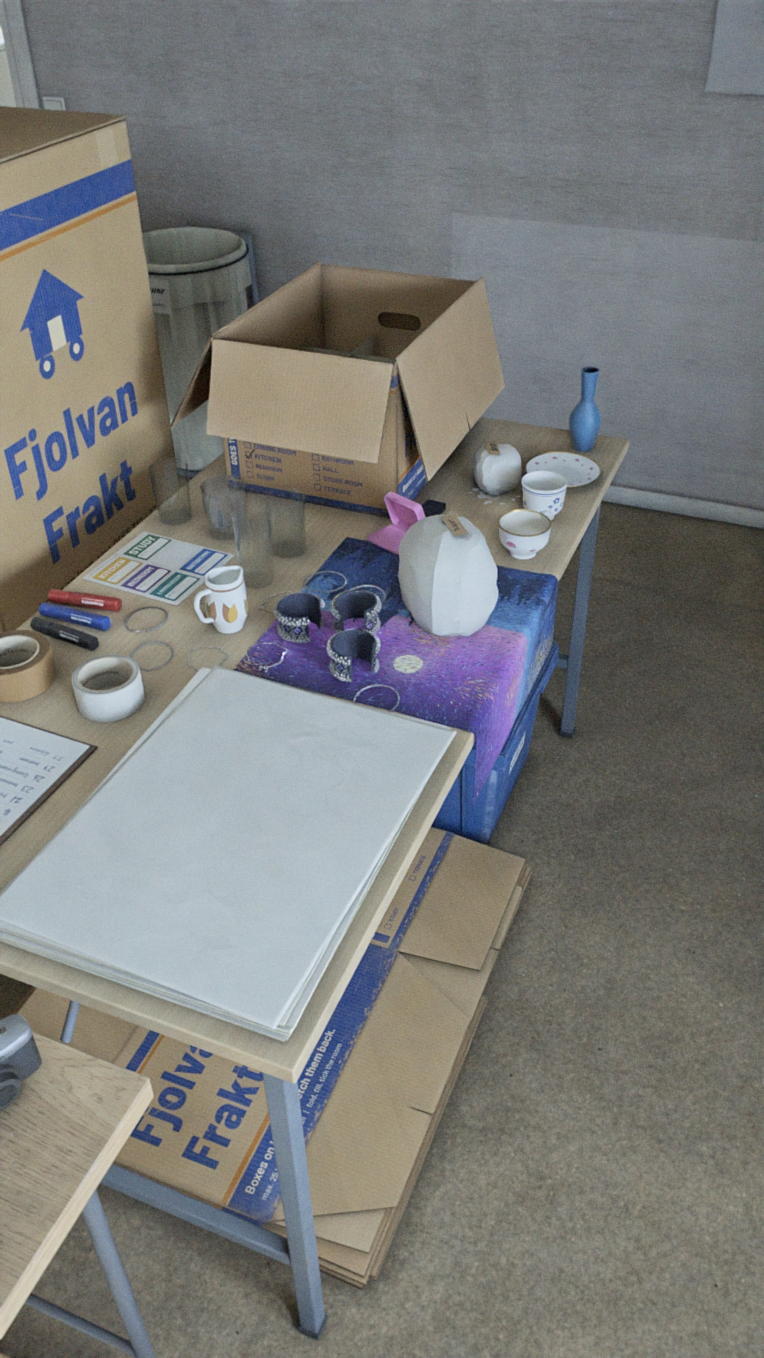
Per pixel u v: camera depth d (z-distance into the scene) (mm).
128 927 1198
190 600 1763
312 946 1173
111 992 1164
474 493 2032
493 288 3305
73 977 1180
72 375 1941
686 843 2353
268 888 1238
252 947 1173
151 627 1704
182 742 1442
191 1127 1767
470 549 1584
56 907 1222
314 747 1429
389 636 1671
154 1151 1736
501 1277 1652
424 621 1632
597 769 2544
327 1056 1866
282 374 1854
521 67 2925
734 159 2856
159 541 1909
